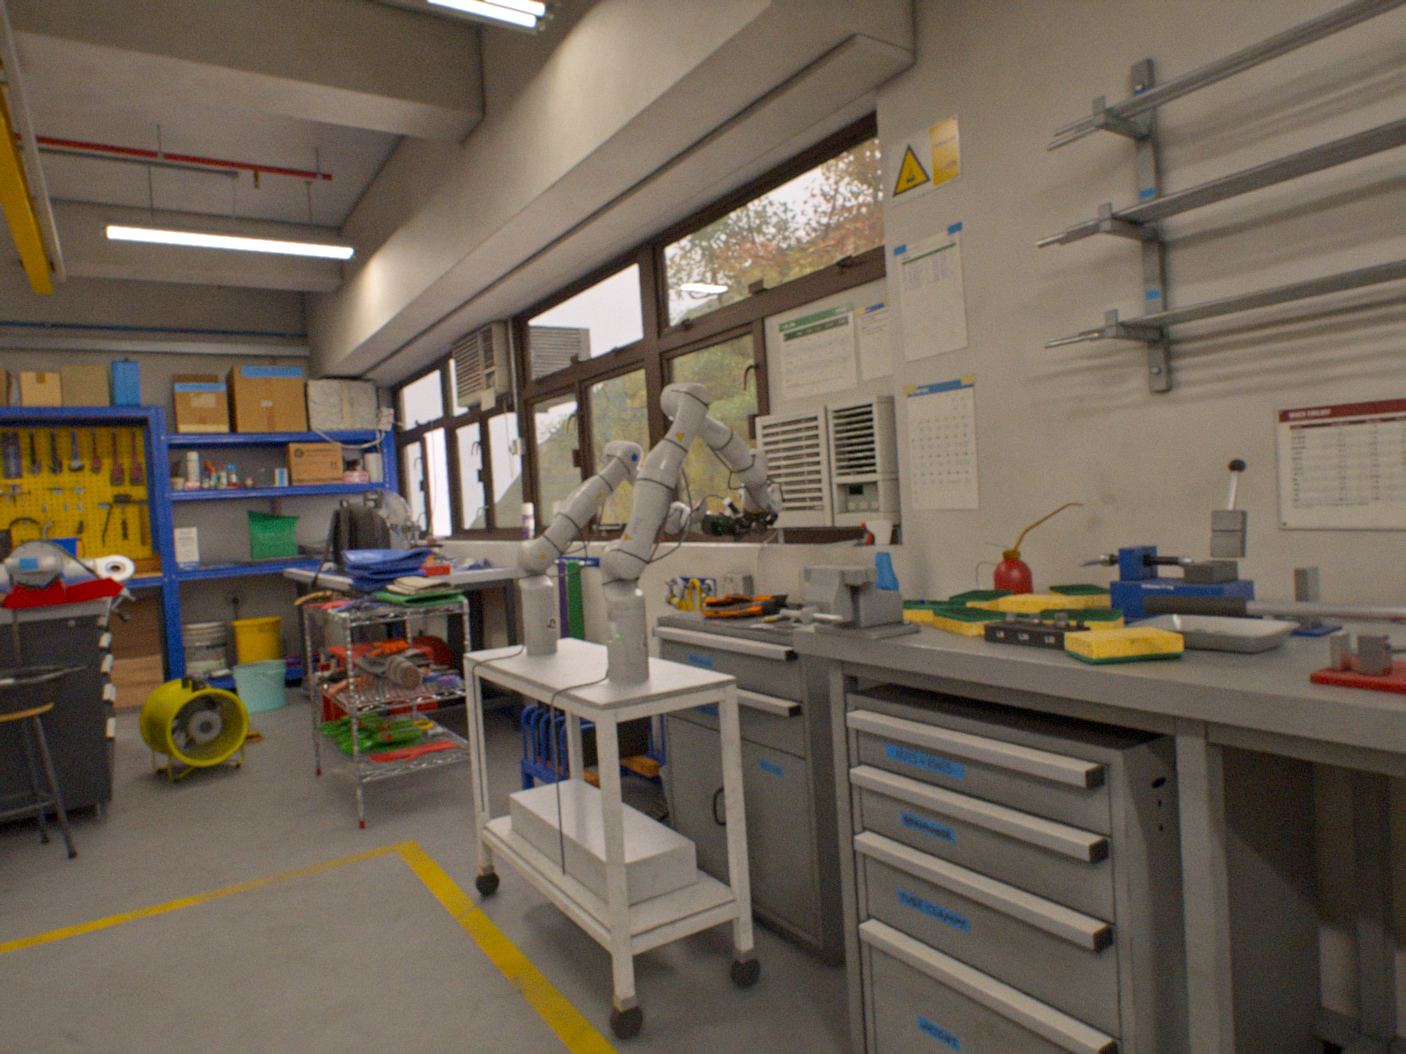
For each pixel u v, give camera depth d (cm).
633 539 207.7
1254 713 102.9
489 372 502.8
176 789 398.8
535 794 259.2
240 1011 210.4
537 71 305.1
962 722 145.0
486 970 222.9
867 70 226.8
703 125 261.0
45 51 279.2
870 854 160.6
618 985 190.0
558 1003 205.8
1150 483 181.1
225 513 661.7
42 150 425.9
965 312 217.2
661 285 357.6
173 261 520.9
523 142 319.0
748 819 235.1
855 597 159.6
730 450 230.6
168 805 375.7
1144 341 175.3
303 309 693.5
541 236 356.6
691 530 287.2
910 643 149.2
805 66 228.8
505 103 330.5
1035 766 129.6
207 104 394.6
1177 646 122.4
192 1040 199.4
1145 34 175.3
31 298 598.9
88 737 357.6
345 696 349.5
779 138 266.7
